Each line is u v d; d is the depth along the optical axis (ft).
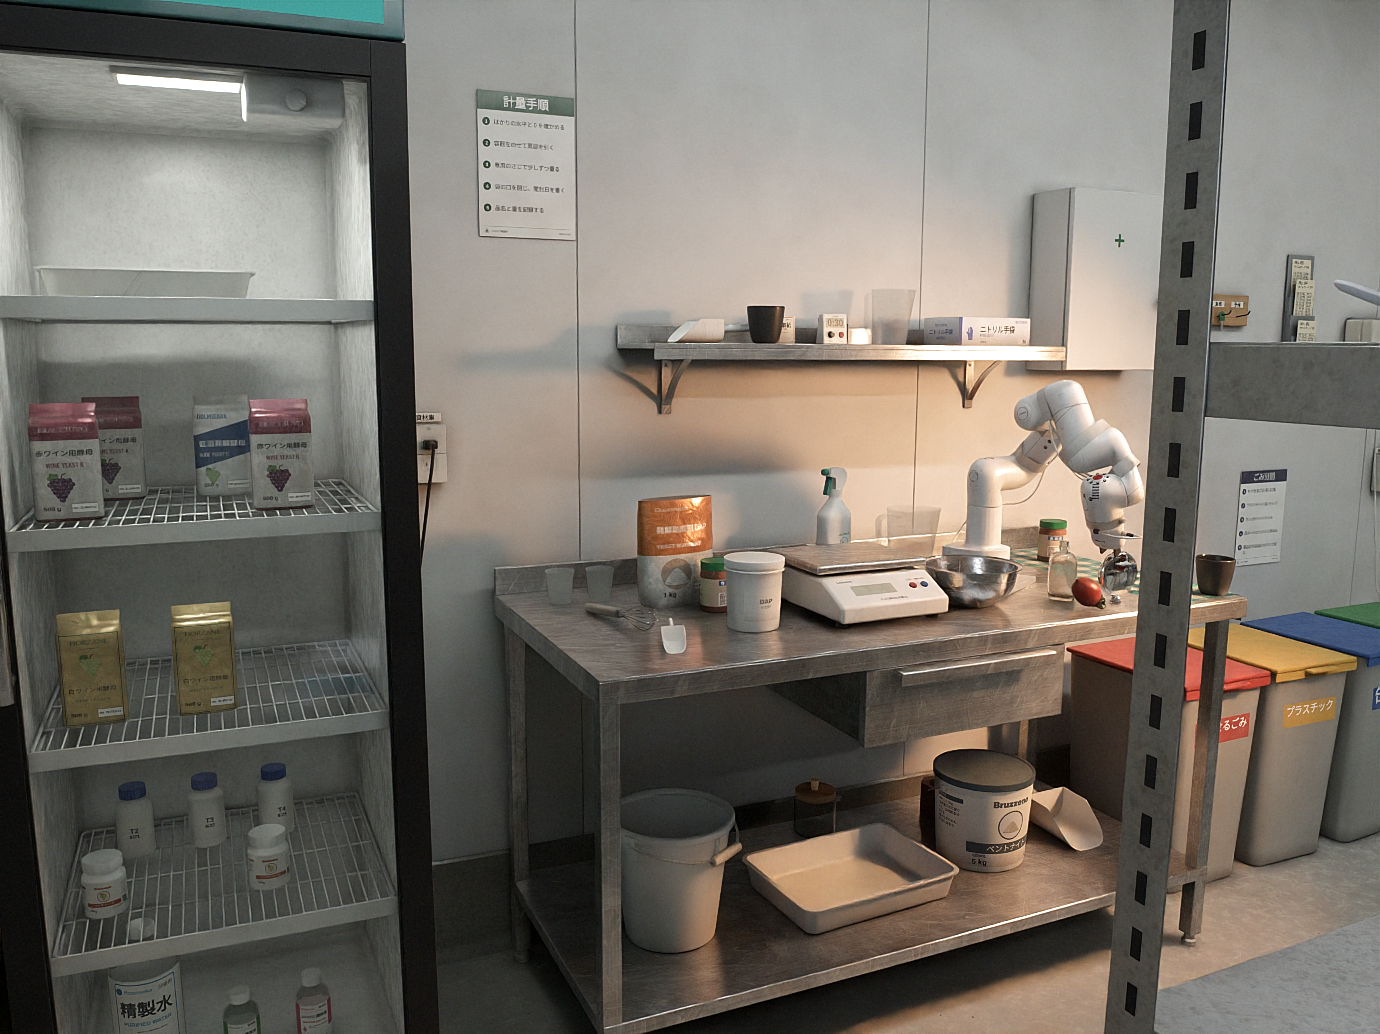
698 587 7.648
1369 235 11.556
